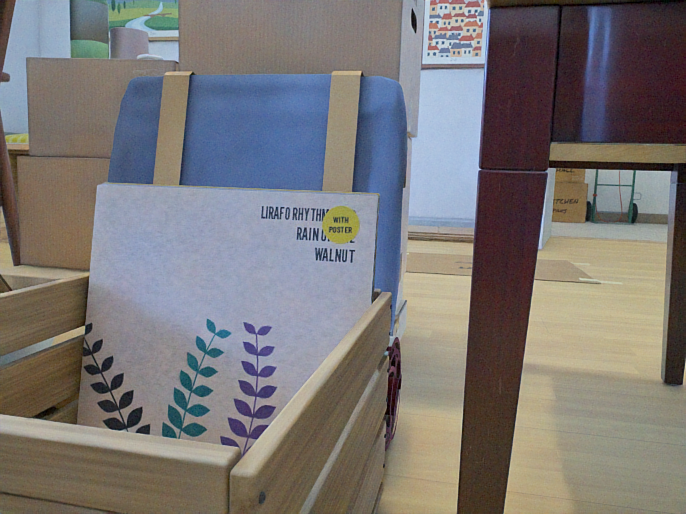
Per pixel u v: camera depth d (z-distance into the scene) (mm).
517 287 428
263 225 614
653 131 396
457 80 3917
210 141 1002
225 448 249
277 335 605
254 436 605
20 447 258
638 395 1007
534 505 652
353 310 590
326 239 599
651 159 915
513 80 413
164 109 1020
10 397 557
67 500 256
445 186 4014
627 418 906
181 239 632
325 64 1025
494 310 434
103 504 252
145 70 1185
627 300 1845
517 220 423
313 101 973
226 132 998
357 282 590
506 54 412
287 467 279
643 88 395
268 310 608
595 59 401
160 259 636
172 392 626
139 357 636
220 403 614
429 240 3434
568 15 402
